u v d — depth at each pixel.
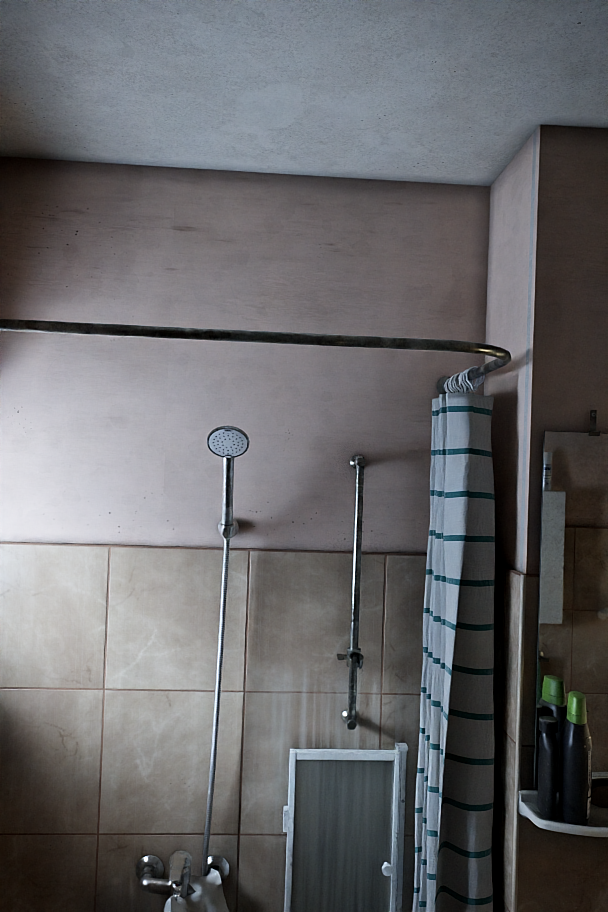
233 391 1.768
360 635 1.768
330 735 1.760
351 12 1.151
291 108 1.461
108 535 1.745
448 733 1.553
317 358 1.782
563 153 1.494
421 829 1.699
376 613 1.771
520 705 1.460
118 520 1.747
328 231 1.788
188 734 1.739
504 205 1.701
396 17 1.160
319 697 1.759
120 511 1.748
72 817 1.720
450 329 1.803
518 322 1.576
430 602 1.656
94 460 1.746
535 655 1.465
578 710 1.377
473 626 1.537
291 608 1.758
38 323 1.183
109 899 1.723
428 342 1.222
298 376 1.778
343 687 1.763
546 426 1.484
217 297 1.769
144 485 1.752
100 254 1.753
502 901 1.517
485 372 1.474
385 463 1.789
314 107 1.453
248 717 1.748
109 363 1.751
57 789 1.718
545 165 1.492
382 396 1.791
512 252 1.632
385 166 1.720
